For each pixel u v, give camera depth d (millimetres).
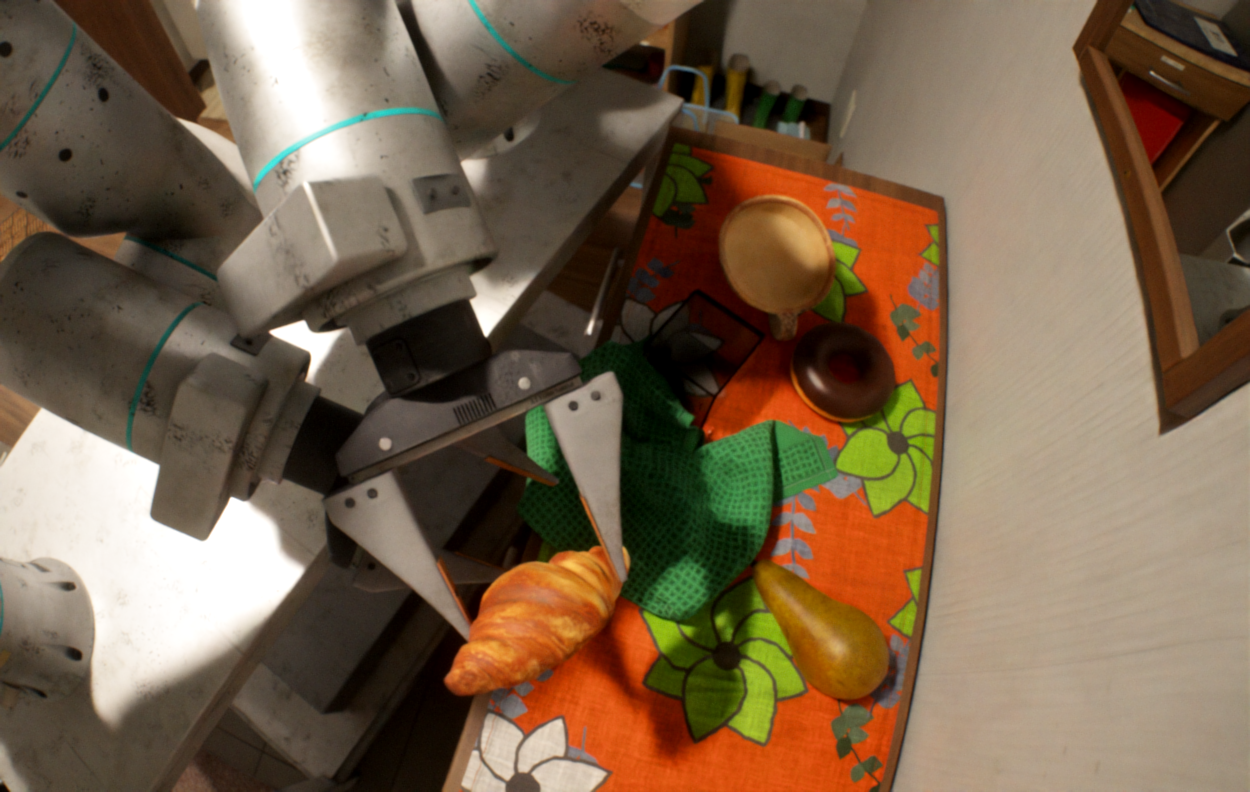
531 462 410
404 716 1205
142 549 547
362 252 225
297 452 333
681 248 675
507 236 705
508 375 290
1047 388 420
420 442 285
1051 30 468
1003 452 466
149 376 288
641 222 693
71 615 489
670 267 664
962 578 473
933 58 871
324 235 215
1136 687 227
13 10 199
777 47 1800
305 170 243
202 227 378
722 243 598
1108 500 311
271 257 238
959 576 479
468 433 299
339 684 1011
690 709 473
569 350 1300
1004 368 499
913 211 699
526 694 481
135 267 367
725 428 582
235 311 267
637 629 503
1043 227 469
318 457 336
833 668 423
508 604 287
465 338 282
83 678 483
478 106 320
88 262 295
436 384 286
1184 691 194
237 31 237
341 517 286
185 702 483
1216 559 201
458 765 456
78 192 285
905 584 511
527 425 607
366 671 1085
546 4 262
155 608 521
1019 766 299
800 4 1641
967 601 452
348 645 1043
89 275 289
